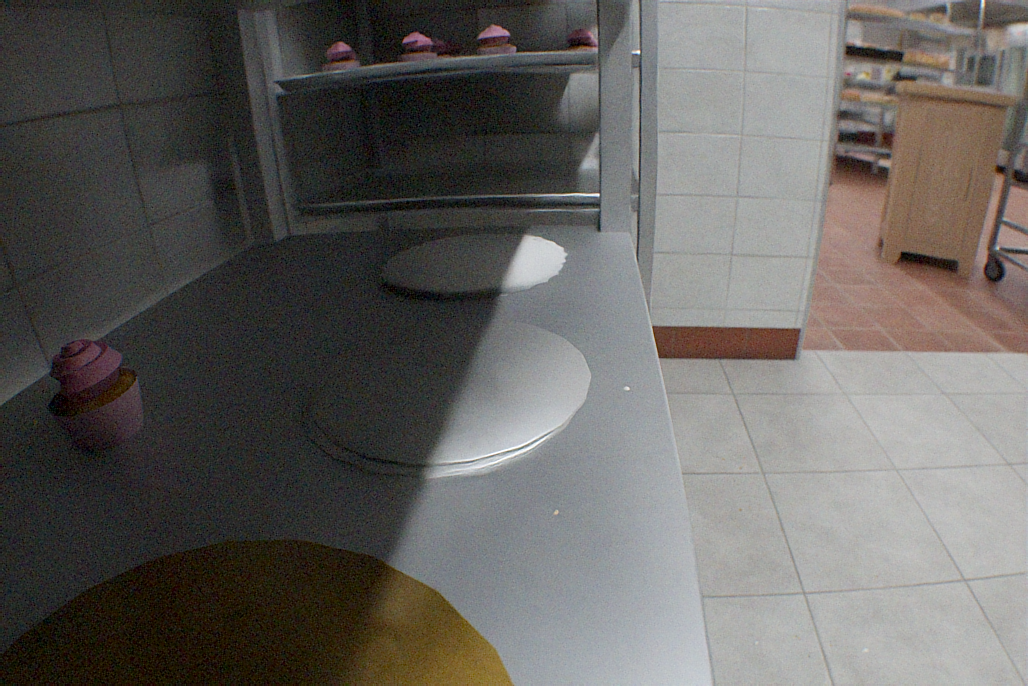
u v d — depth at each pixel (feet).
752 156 3.873
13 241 1.292
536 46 3.681
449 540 0.801
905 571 2.480
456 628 0.637
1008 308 5.506
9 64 1.183
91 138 1.553
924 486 3.041
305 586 0.693
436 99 3.938
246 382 1.258
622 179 2.180
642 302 1.597
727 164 3.929
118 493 0.882
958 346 4.703
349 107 3.677
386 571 0.722
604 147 2.127
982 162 5.823
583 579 0.724
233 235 2.474
